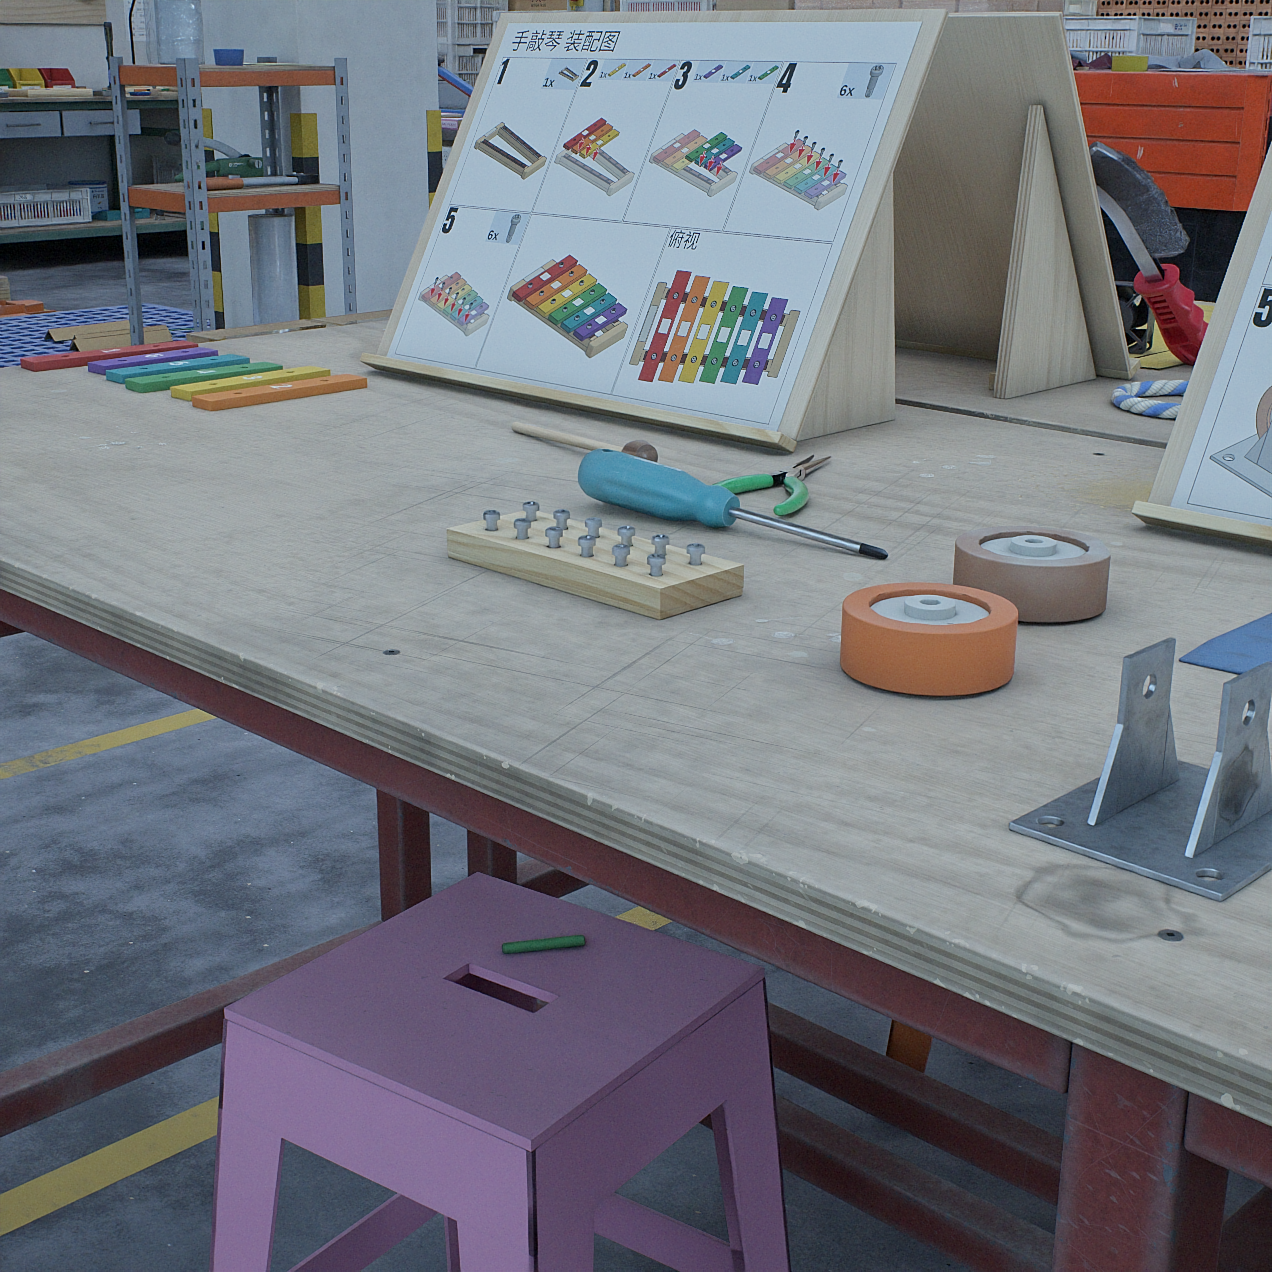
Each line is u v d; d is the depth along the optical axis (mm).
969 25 1362
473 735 719
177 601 889
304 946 2247
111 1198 1755
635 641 834
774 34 1321
